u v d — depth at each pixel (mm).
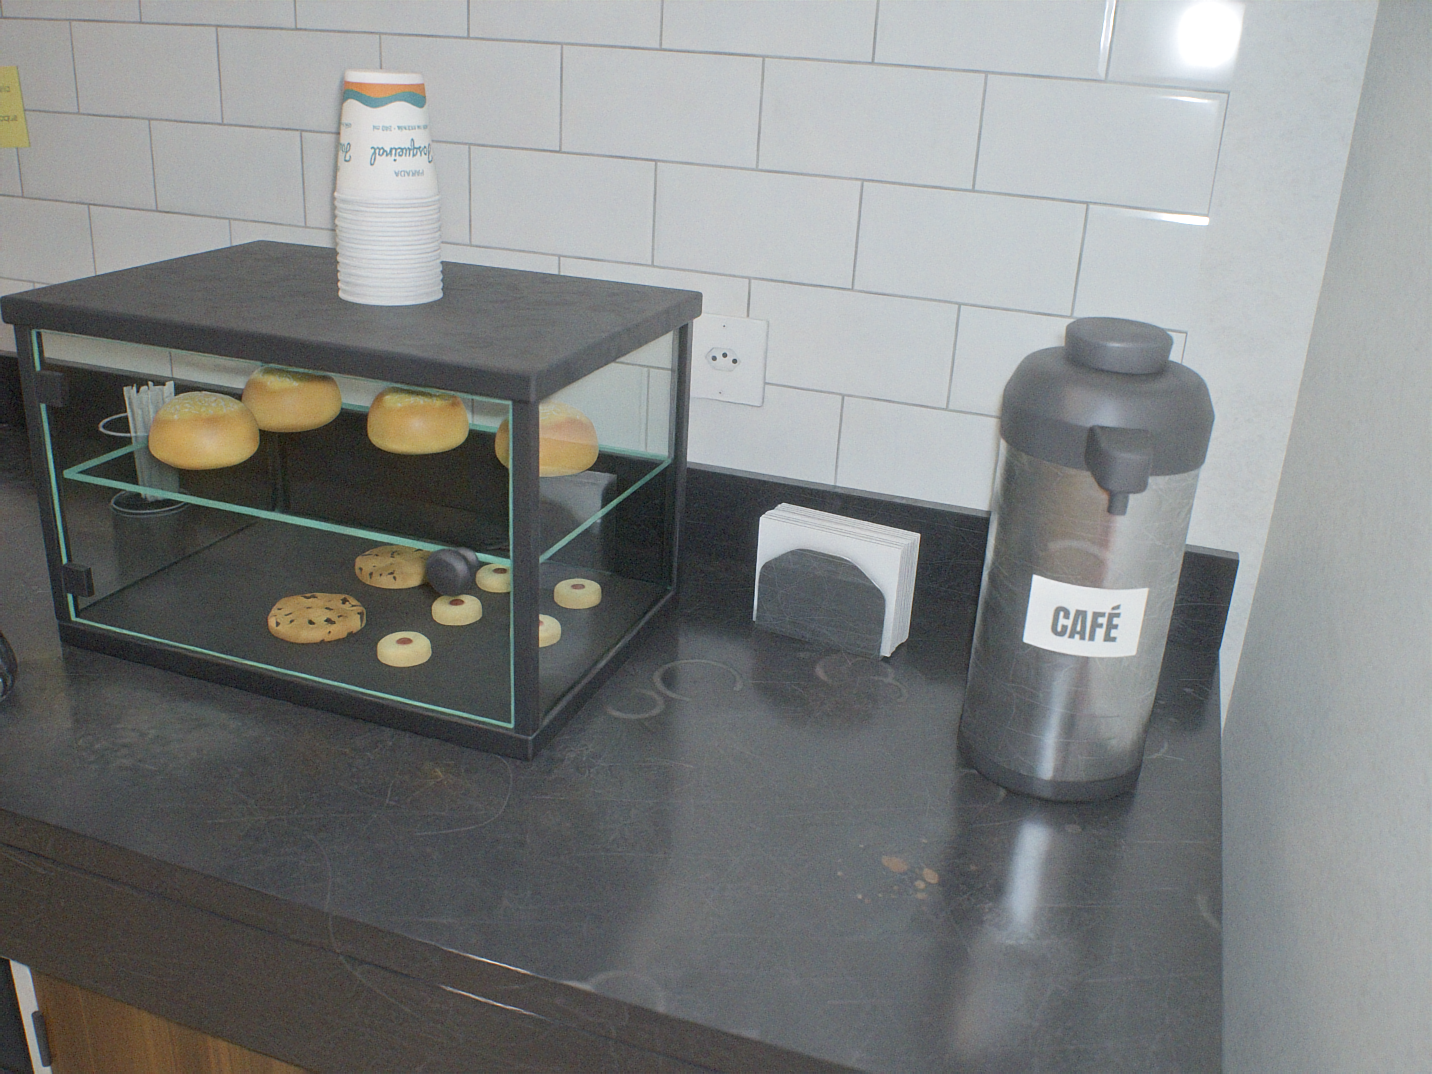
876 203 1166
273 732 955
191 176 1398
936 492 1240
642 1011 712
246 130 1356
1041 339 1159
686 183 1218
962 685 1087
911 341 1199
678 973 739
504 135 1262
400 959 762
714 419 1291
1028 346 1165
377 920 765
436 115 1279
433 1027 773
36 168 1466
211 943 817
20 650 1047
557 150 1249
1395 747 863
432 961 754
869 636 1117
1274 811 1073
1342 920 919
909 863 849
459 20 1237
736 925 781
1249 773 1141
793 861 845
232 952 813
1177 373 852
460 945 750
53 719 951
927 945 773
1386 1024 834
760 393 1256
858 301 1202
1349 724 940
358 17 1270
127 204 1440
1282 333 1089
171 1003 853
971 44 1094
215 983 829
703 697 1043
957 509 1223
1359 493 958
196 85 1358
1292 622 1071
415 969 761
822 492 1253
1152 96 1061
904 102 1128
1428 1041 777
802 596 1135
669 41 1178
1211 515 1161
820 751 975
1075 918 804
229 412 1032
